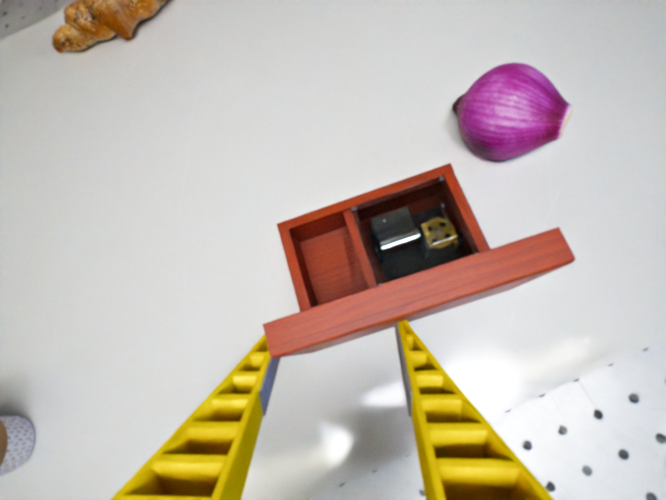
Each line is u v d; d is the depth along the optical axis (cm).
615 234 25.8
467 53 32.4
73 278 32.9
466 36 33.0
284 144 33.1
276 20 37.8
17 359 31.5
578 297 25.1
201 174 33.8
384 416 25.1
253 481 25.3
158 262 31.8
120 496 10.3
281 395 26.7
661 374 23.0
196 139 35.1
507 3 33.2
